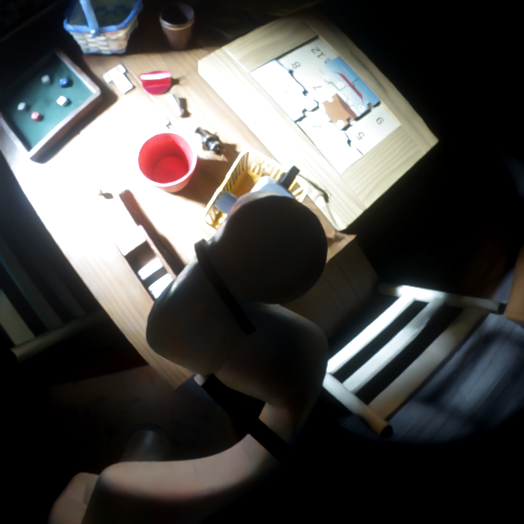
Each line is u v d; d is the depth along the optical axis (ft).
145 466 0.718
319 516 4.540
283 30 2.176
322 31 2.238
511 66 6.148
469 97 5.679
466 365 5.204
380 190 2.213
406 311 5.025
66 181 1.973
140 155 1.811
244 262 0.674
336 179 2.156
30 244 2.308
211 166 2.168
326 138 2.165
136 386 2.496
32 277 4.039
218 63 2.065
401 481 4.842
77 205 1.987
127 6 2.035
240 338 0.718
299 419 0.719
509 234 5.598
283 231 0.665
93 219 2.003
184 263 2.096
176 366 2.040
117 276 2.010
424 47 5.568
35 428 3.420
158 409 2.514
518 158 5.836
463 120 5.577
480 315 2.005
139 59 2.121
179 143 1.920
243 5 2.304
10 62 1.796
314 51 2.235
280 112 2.119
